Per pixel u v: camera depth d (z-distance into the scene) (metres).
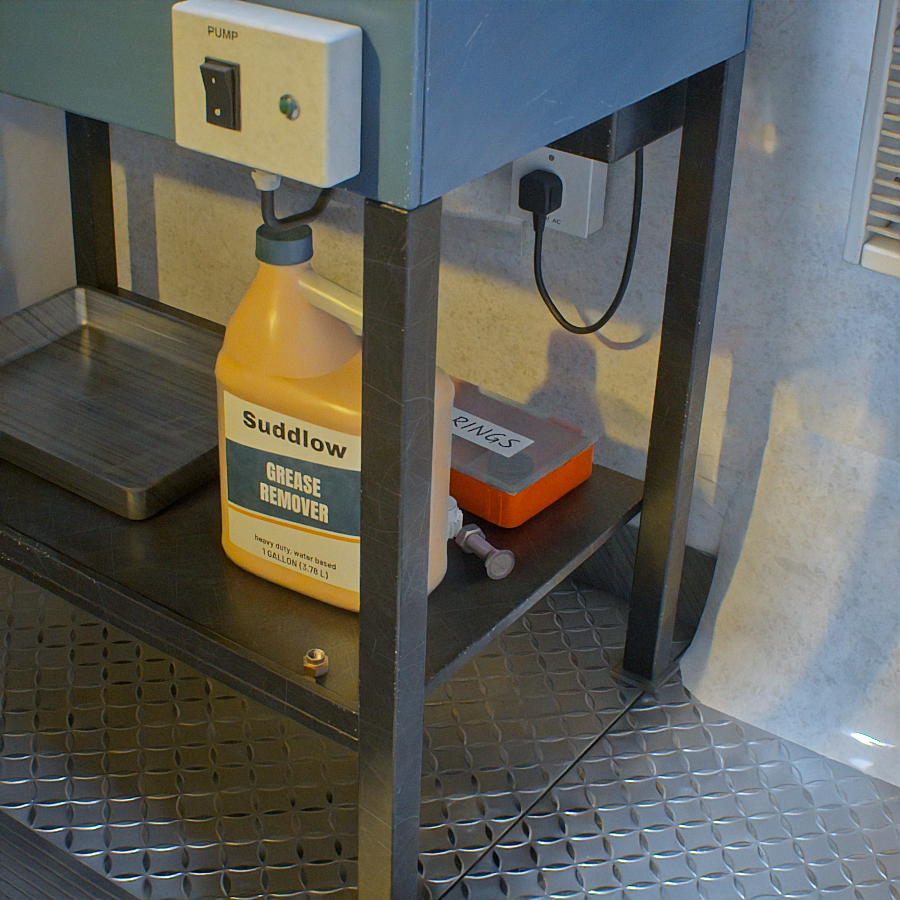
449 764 1.445
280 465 1.266
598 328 1.479
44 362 1.649
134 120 1.036
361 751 1.164
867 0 1.266
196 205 1.818
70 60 1.049
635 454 1.595
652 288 1.505
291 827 1.366
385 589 1.078
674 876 1.329
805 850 1.358
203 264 1.850
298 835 1.358
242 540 1.329
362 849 1.213
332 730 1.181
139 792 1.395
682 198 1.312
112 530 1.393
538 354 1.617
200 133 0.958
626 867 1.337
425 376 1.009
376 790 1.173
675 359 1.381
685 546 1.602
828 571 1.498
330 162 0.912
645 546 1.483
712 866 1.340
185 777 1.415
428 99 0.910
